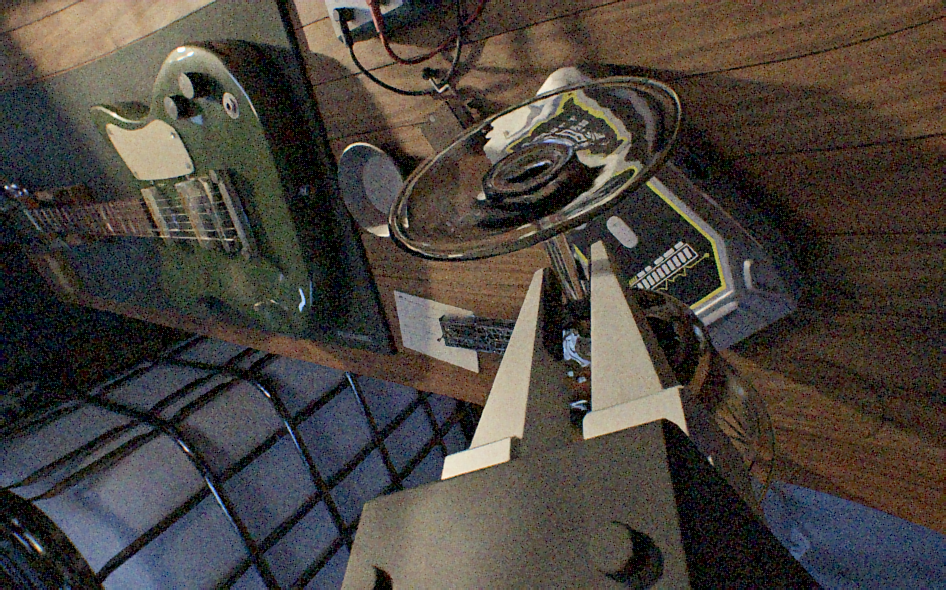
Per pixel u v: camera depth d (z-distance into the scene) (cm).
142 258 90.6
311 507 131.6
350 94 46.2
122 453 111.8
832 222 29.2
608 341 11.3
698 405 8.8
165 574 109.2
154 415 129.4
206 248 61.4
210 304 82.1
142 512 106.1
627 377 10.2
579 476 6.9
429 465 169.0
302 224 51.5
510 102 37.4
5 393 290.6
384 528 8.7
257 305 59.4
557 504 6.9
